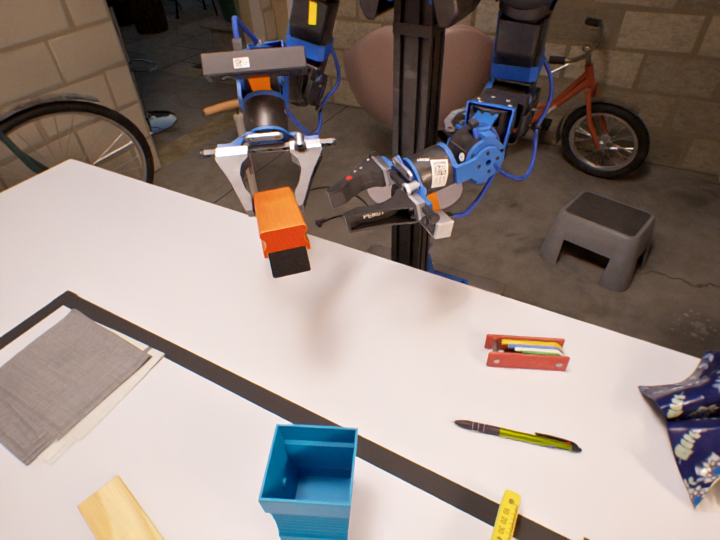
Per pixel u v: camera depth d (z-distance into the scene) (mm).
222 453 563
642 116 2424
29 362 662
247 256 843
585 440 565
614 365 646
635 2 2168
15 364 660
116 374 643
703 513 500
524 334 691
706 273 1871
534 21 645
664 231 2083
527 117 706
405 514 506
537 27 639
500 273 1900
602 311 1730
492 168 611
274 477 456
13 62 1850
